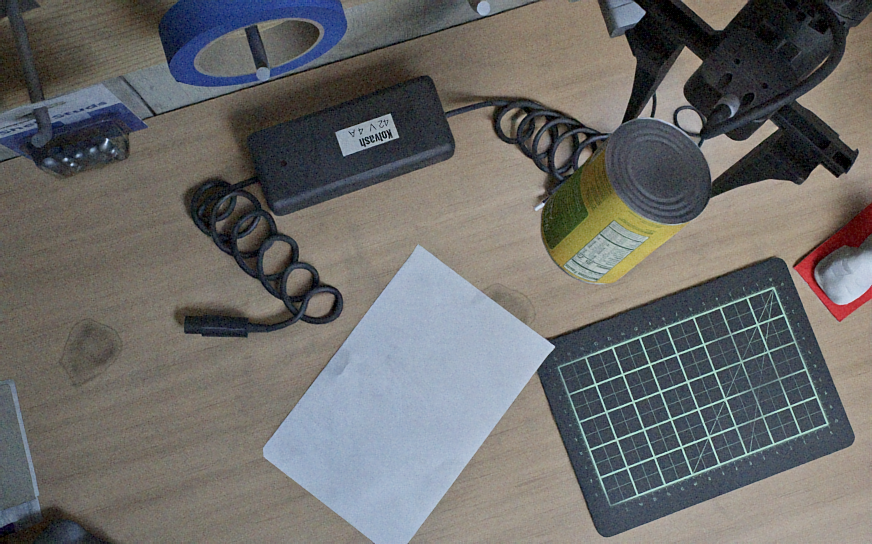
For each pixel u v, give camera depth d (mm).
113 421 1055
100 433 1054
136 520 1046
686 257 1078
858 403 1066
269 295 1069
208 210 1076
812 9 698
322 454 1053
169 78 1004
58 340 1062
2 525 1036
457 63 1094
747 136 673
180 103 1080
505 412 1061
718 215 1083
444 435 1057
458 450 1055
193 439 1054
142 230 1074
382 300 1068
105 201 1076
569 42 1098
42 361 1060
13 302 1065
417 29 1080
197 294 1068
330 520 1049
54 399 1056
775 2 701
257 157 1038
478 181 1083
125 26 811
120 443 1053
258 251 1059
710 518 1054
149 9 795
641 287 1075
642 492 1052
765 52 672
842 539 1053
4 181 1076
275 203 1034
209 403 1058
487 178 1083
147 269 1070
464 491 1053
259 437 1055
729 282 1073
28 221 1073
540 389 1064
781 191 1086
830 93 1096
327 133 1040
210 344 1064
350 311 1068
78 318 1064
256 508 1049
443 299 1069
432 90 1047
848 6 682
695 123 1092
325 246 1074
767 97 662
